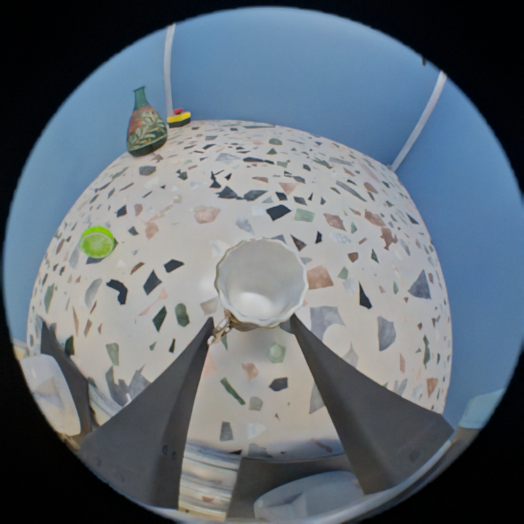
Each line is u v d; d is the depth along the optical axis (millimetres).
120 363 112
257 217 219
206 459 72
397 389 136
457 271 201
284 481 62
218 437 100
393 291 201
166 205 210
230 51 152
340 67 172
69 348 88
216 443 96
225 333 114
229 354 142
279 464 75
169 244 182
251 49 150
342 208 259
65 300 113
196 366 66
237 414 116
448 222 230
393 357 157
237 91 326
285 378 139
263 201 235
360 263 212
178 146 307
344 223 242
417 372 147
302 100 339
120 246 170
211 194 229
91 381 85
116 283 148
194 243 188
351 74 185
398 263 228
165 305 151
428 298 209
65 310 107
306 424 117
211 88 305
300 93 314
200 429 101
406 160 374
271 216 223
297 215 232
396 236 260
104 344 114
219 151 299
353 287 193
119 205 201
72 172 136
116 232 178
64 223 164
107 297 138
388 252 234
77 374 65
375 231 250
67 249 145
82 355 95
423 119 191
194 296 161
